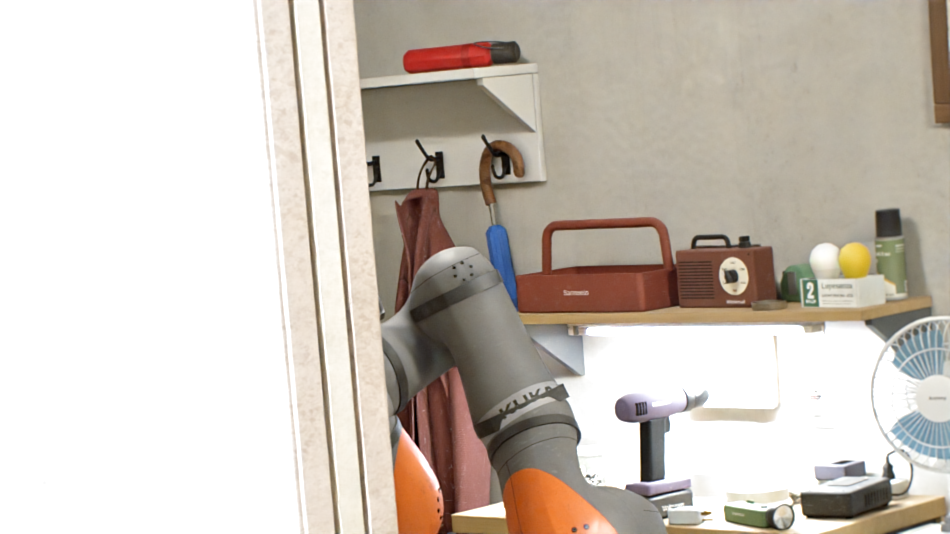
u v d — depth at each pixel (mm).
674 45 5460
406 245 5845
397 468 4425
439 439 5852
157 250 3164
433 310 3991
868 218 5202
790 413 5382
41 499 3367
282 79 3021
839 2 5184
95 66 3196
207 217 3099
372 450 3125
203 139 3087
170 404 3182
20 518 3400
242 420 3102
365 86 5773
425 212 5829
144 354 3202
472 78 5609
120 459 3256
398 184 5994
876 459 5259
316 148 3059
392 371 3975
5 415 3394
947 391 4692
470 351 3969
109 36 3173
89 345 3268
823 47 5222
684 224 5500
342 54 3087
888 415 5228
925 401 4713
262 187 3017
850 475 5220
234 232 3049
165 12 3103
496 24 5770
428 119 5909
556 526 3850
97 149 3213
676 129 5484
